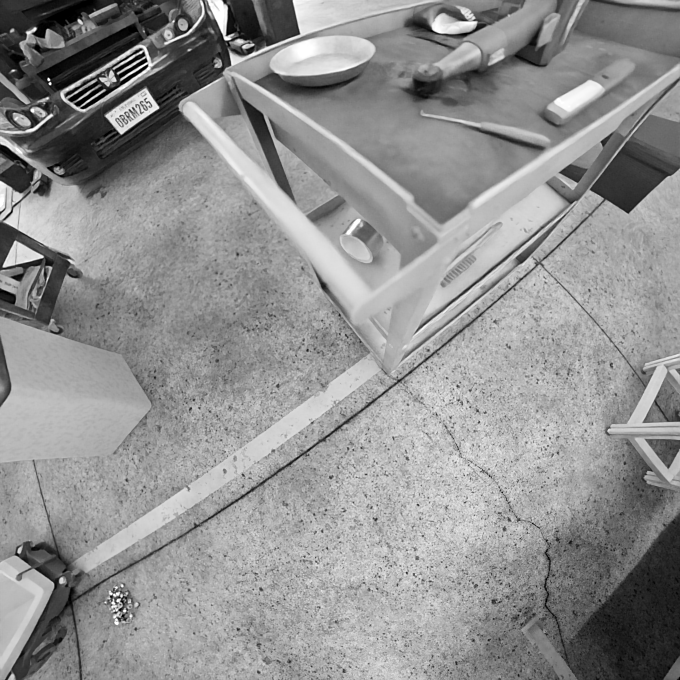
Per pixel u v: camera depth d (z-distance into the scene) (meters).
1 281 1.109
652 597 0.626
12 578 0.730
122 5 1.019
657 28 0.295
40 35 1.298
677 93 1.451
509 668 0.616
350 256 0.649
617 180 1.038
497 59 0.256
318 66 0.314
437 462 0.900
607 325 0.971
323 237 0.210
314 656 0.701
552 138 0.247
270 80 0.335
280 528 0.879
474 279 0.597
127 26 1.039
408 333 0.436
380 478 0.904
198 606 0.790
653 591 0.630
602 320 0.981
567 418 0.886
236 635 0.744
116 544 0.886
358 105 0.287
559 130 0.251
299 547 0.852
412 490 0.880
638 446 0.700
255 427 1.004
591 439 0.847
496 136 0.252
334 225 0.684
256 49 2.063
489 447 0.894
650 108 0.342
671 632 0.597
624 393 0.876
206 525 0.900
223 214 1.369
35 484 0.996
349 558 0.825
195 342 1.146
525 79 0.291
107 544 0.887
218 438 1.004
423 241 0.202
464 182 0.234
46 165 1.225
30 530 0.921
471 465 0.882
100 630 0.765
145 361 1.145
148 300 1.250
